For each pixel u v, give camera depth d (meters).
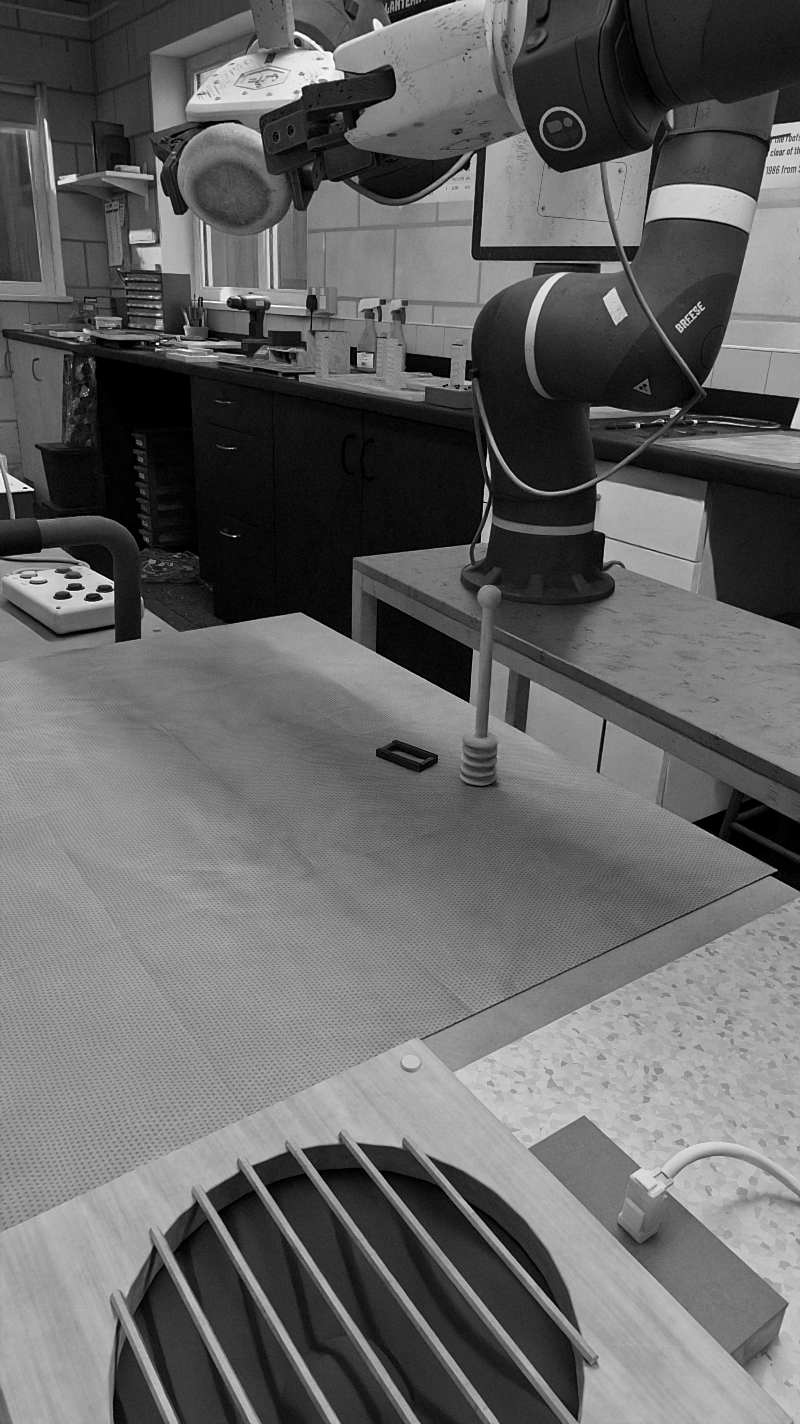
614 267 2.449
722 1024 0.341
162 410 4.284
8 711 0.595
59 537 0.725
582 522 1.236
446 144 0.541
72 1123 0.305
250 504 3.123
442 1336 0.209
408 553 1.446
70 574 0.918
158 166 4.495
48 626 0.848
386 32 0.491
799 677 1.015
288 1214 0.228
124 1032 0.343
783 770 0.816
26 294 5.181
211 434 3.255
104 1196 0.217
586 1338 0.191
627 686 0.974
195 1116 0.309
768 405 2.161
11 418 5.199
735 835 2.280
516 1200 0.219
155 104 4.396
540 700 2.146
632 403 1.032
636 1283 0.202
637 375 0.998
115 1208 0.214
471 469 2.178
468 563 1.404
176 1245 0.214
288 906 0.417
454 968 0.382
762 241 2.108
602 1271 0.204
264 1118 0.239
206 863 0.446
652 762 1.907
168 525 4.341
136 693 0.628
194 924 0.403
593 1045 0.330
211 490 3.347
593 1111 0.303
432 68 0.483
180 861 0.446
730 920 0.420
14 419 5.210
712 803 2.043
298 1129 0.236
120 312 4.670
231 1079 0.324
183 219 4.641
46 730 0.572
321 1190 0.218
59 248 5.069
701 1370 0.186
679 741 0.916
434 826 0.484
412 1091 0.248
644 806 0.511
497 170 1.158
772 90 0.444
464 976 0.378
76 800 0.496
